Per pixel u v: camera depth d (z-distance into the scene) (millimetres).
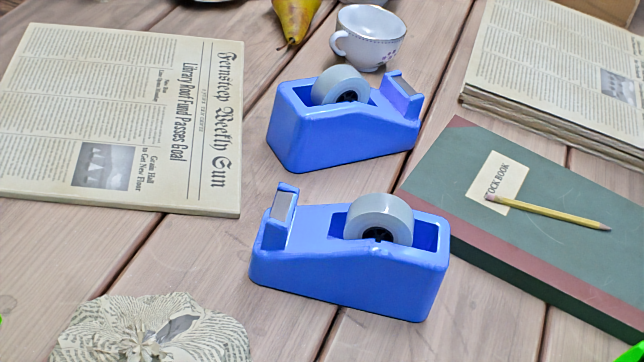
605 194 754
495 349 595
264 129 764
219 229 644
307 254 574
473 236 664
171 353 452
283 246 579
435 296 587
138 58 806
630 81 946
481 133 795
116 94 749
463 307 625
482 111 864
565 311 641
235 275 607
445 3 1086
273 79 850
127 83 767
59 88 739
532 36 983
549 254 665
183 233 632
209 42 857
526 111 844
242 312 579
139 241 619
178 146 704
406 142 769
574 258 667
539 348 623
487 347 595
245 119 772
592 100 880
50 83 743
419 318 598
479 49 918
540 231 687
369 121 719
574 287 637
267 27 927
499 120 863
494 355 590
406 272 567
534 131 856
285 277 591
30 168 642
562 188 747
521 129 858
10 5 2355
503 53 924
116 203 633
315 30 963
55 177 639
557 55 954
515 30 985
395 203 569
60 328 531
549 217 706
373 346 577
